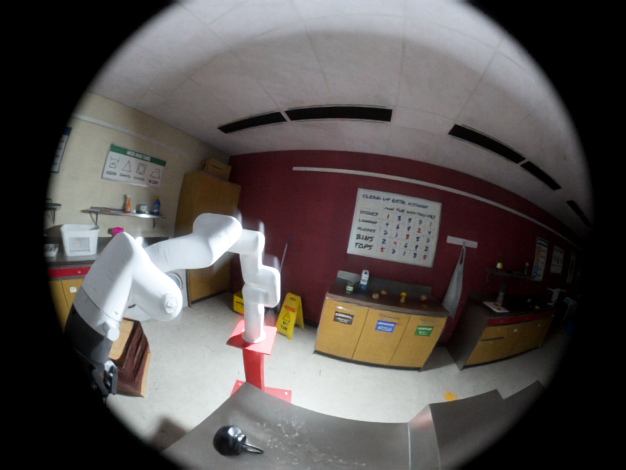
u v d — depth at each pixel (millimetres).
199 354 1052
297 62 709
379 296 1579
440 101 751
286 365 1321
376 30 353
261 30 383
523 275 1155
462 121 828
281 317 1921
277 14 270
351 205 2096
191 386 637
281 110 1342
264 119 1526
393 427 225
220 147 2311
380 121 1290
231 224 366
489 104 479
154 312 125
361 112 1231
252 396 334
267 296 603
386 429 222
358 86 897
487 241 1536
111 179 731
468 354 1066
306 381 1139
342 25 362
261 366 655
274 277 585
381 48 485
